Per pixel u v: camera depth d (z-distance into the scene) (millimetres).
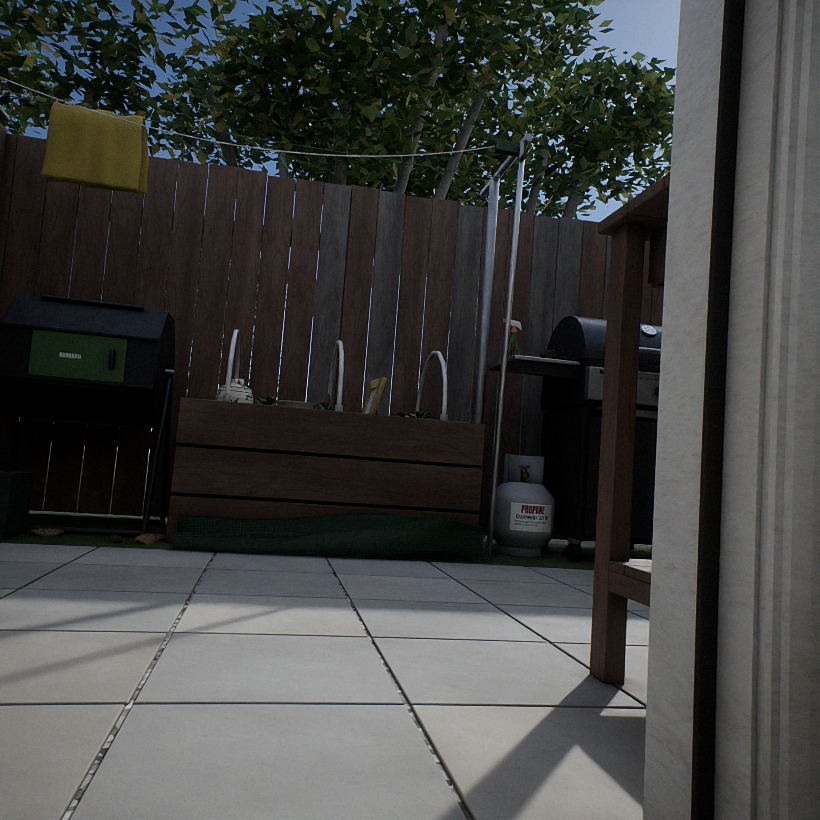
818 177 621
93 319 2983
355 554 2667
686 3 773
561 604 2039
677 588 687
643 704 1185
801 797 579
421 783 817
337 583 2105
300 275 3695
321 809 741
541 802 794
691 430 686
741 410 636
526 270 3943
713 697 636
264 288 3654
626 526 1302
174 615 1554
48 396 2929
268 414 2859
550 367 3163
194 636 1389
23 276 3435
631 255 1341
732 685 618
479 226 3906
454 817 745
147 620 1494
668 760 680
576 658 1440
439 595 2031
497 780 841
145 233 3558
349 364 3713
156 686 1085
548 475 3452
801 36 633
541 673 1307
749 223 650
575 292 3991
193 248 3598
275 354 3642
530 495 3162
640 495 3130
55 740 870
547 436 3508
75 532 2840
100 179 2971
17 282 3429
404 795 785
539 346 3928
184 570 2147
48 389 2906
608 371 1359
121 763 818
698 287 697
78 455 3428
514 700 1139
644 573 1171
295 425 2877
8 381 2865
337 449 2904
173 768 812
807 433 603
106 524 3262
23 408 2958
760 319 622
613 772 892
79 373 2893
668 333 742
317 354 3684
